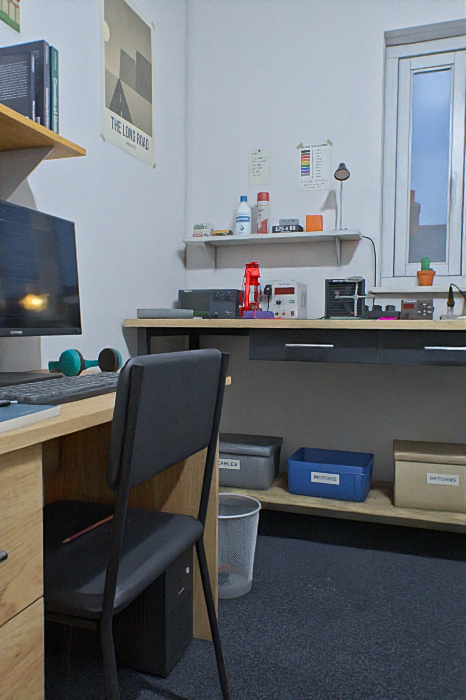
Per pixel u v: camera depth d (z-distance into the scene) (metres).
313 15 2.436
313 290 2.493
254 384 2.606
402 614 1.661
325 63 2.429
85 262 1.884
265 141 2.534
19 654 0.729
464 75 2.381
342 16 2.396
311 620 1.623
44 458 1.584
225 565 1.832
